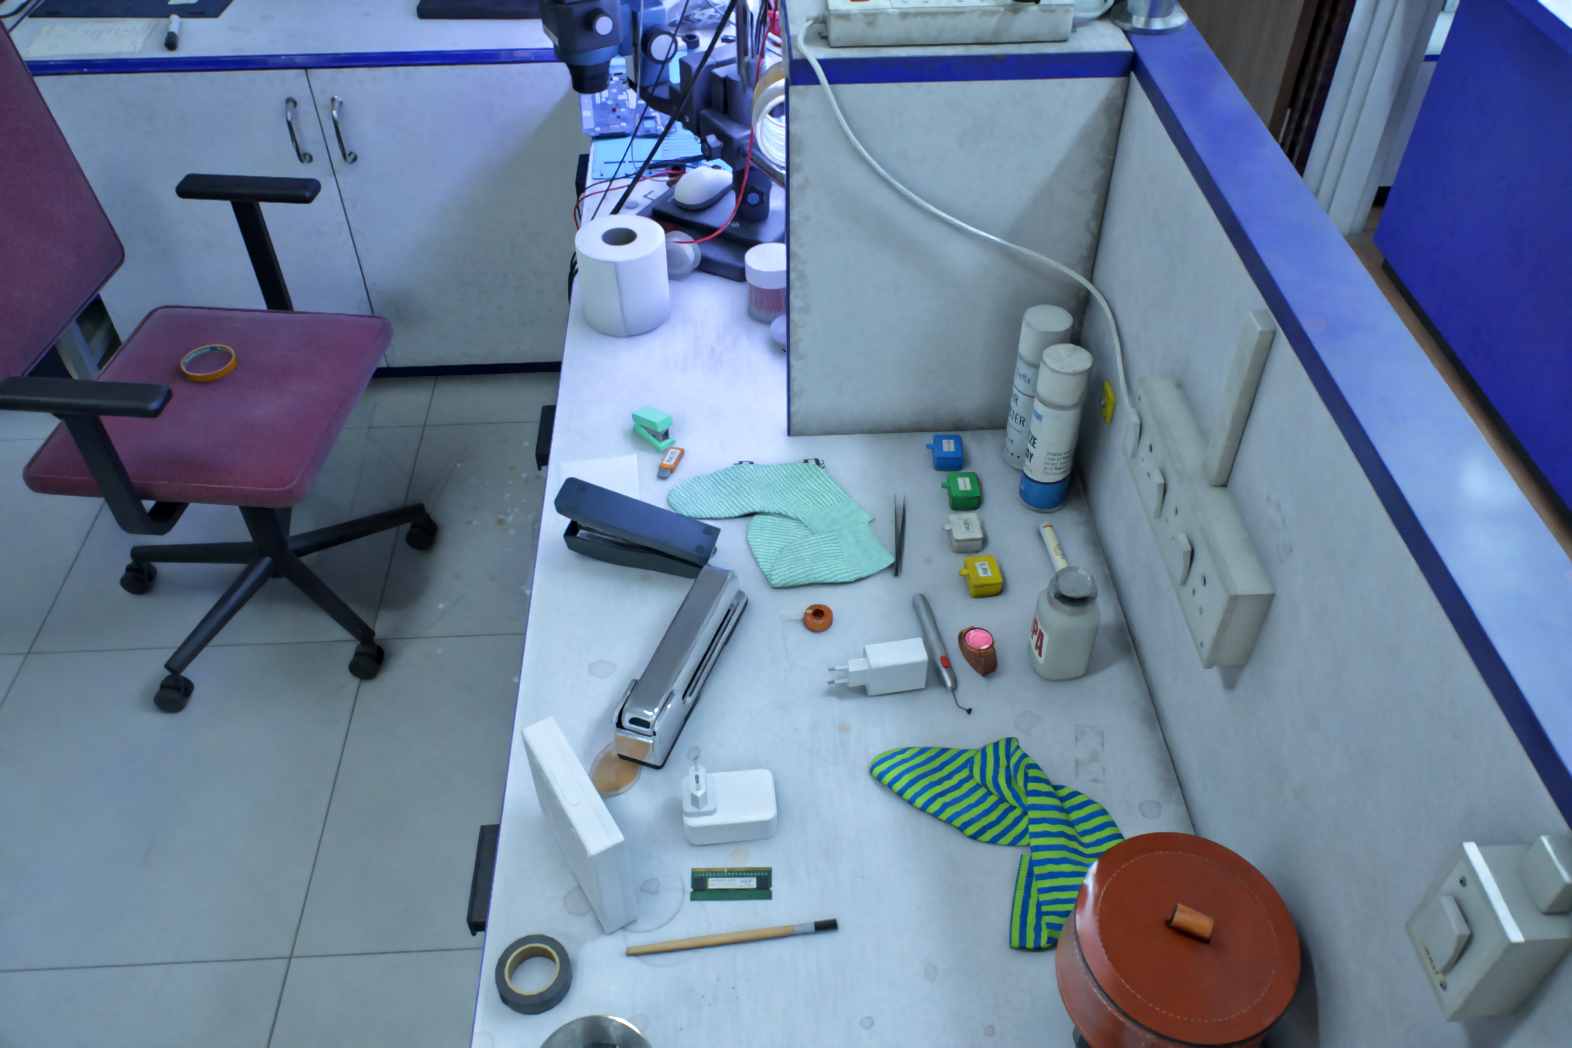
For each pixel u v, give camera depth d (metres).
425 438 2.642
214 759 2.053
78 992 1.766
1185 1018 0.808
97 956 1.806
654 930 1.011
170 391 1.648
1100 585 1.285
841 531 1.329
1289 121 3.090
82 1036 1.721
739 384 1.531
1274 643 0.900
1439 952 0.623
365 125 2.333
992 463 1.423
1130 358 1.207
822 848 1.065
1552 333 2.412
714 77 1.618
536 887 1.039
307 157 2.358
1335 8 2.835
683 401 1.507
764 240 1.685
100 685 2.165
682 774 1.120
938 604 1.267
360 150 2.366
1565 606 0.656
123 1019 1.738
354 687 2.160
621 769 1.123
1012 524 1.351
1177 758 1.116
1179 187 1.057
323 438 1.895
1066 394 1.249
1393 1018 0.750
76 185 1.932
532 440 2.636
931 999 0.968
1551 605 0.657
